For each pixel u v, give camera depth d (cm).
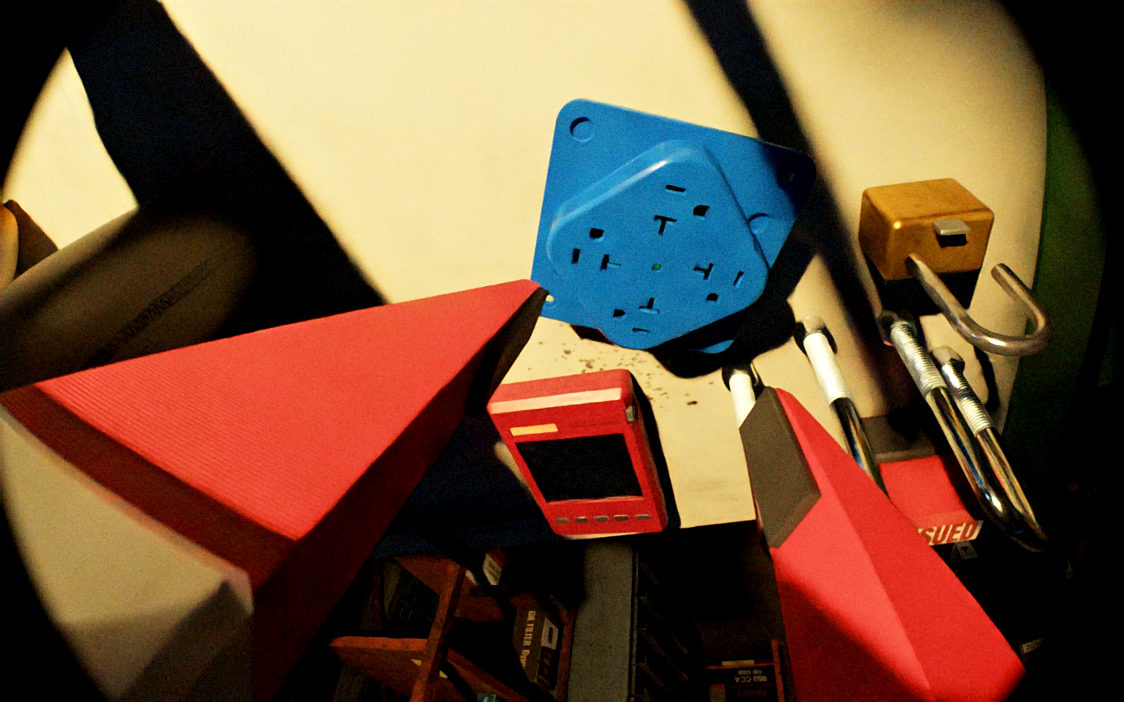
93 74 22.7
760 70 19.7
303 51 21.4
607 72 20.6
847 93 19.6
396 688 154.0
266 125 24.0
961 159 20.4
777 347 28.6
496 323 6.9
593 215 19.7
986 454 21.9
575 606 197.4
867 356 28.1
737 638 301.0
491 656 195.0
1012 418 28.5
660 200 18.9
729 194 18.5
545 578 213.0
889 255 20.0
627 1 18.8
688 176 18.2
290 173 25.6
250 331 27.0
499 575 159.3
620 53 20.1
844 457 7.3
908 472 27.1
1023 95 18.0
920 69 18.4
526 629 176.7
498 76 21.3
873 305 25.9
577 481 35.6
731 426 33.4
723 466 36.1
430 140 23.6
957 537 25.1
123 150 25.7
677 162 17.9
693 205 18.9
